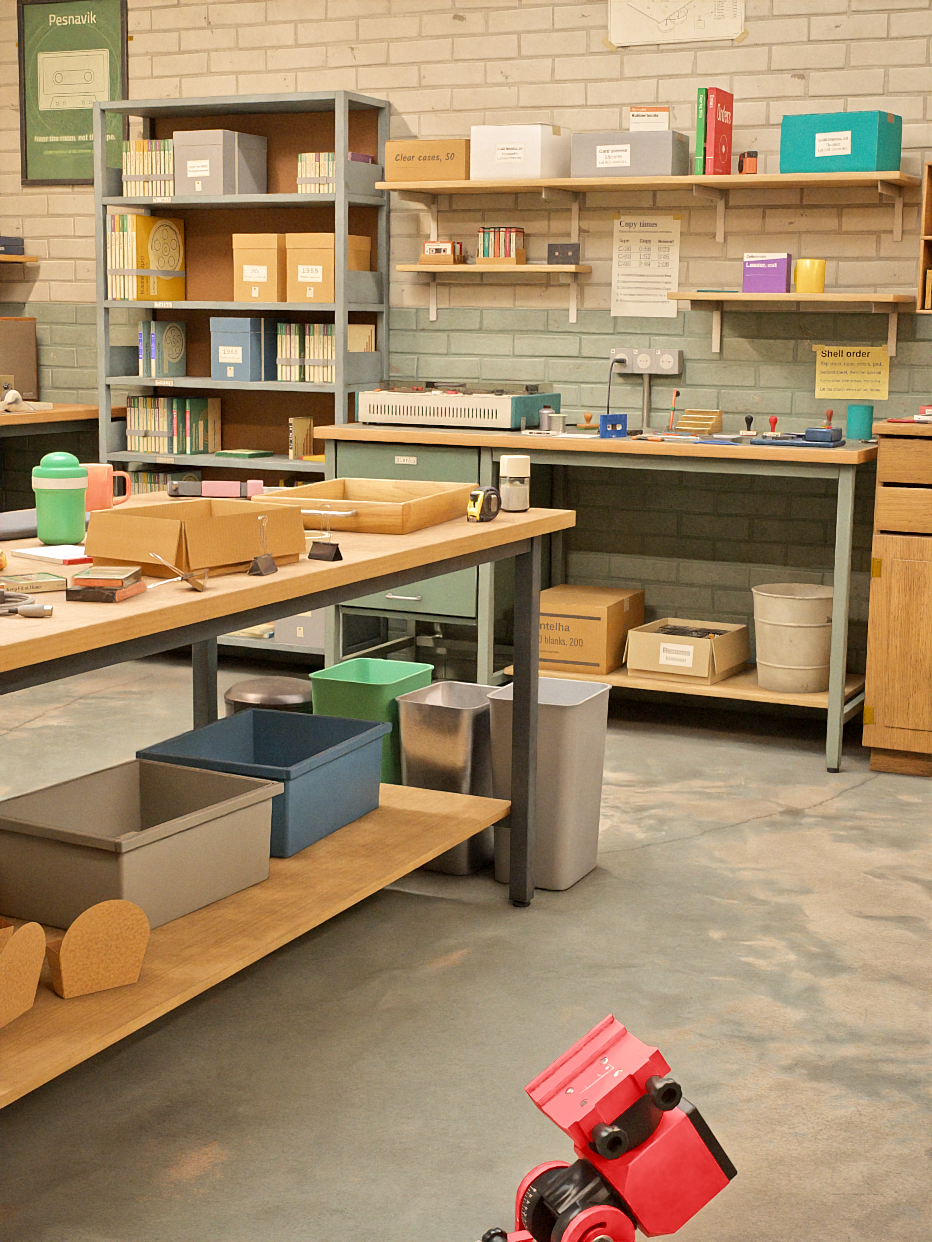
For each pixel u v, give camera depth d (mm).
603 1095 2114
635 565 5561
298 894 3050
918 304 4848
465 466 5095
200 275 6078
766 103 5191
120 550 2599
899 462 4599
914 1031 3035
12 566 2677
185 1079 2804
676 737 5142
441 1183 2480
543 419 5193
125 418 6308
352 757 3454
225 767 3246
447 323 5721
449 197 5661
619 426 4996
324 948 3392
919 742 4679
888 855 4034
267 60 5868
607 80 5386
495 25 5512
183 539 2550
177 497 3706
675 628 5274
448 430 5196
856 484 5230
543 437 4951
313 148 5825
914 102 5011
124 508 2697
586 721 3741
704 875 3870
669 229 5362
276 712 3661
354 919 3557
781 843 4115
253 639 5863
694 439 4863
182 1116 2675
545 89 5470
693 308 5132
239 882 3054
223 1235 2332
